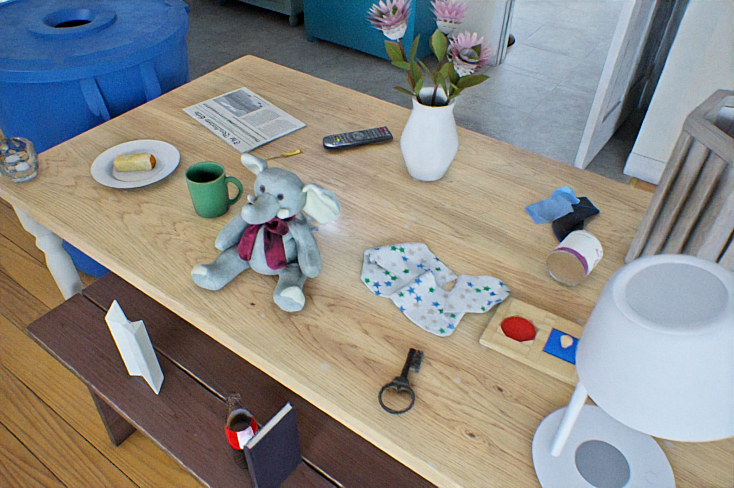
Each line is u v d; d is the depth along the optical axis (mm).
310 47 3726
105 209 1221
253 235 1021
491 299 1031
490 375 913
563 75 3458
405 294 1025
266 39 3816
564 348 938
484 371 919
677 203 957
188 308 1013
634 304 568
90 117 1638
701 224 929
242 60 1788
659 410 554
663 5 2610
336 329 981
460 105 3159
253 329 979
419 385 898
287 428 1006
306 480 1097
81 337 1351
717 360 520
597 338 600
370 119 1521
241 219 1068
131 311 1414
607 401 596
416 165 1271
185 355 1315
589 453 797
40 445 1624
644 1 2269
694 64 2273
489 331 964
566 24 4081
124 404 1217
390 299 1034
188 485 1543
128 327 1134
